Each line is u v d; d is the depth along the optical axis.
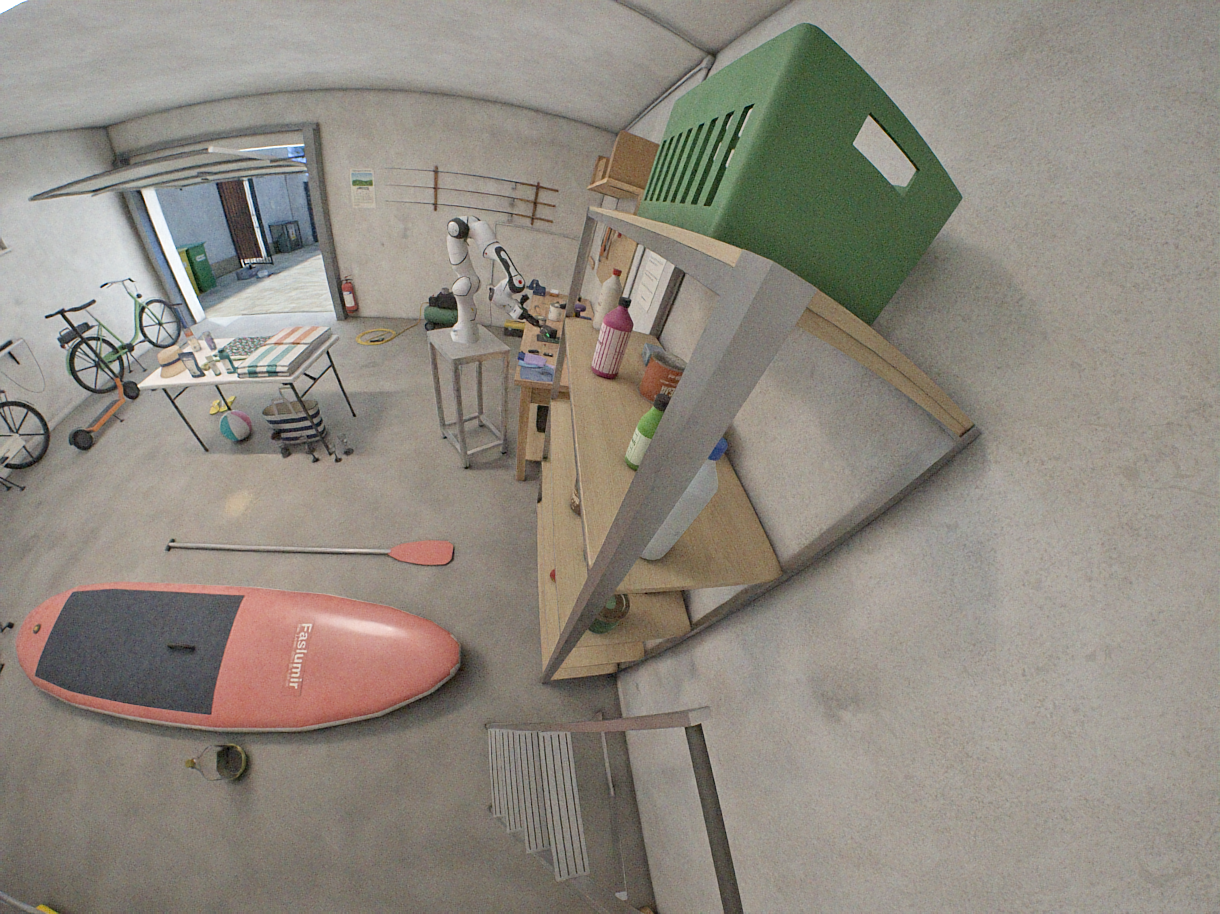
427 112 1.549
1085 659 0.143
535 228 2.846
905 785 0.297
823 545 0.498
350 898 0.617
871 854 0.302
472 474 2.162
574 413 0.686
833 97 0.122
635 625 0.864
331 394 2.174
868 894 0.276
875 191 0.188
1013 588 0.226
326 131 1.328
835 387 0.477
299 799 0.770
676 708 0.982
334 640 1.128
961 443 0.270
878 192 0.188
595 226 2.933
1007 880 0.129
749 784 0.607
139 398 1.298
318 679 1.007
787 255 0.254
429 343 1.624
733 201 0.210
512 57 0.873
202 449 1.410
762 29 0.378
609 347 0.755
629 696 1.420
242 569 1.188
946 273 0.263
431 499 1.927
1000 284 0.204
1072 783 0.118
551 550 1.397
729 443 0.787
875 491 0.415
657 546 0.460
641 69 0.862
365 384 2.378
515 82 1.218
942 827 0.228
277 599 1.113
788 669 0.561
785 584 0.593
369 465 1.907
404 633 1.264
